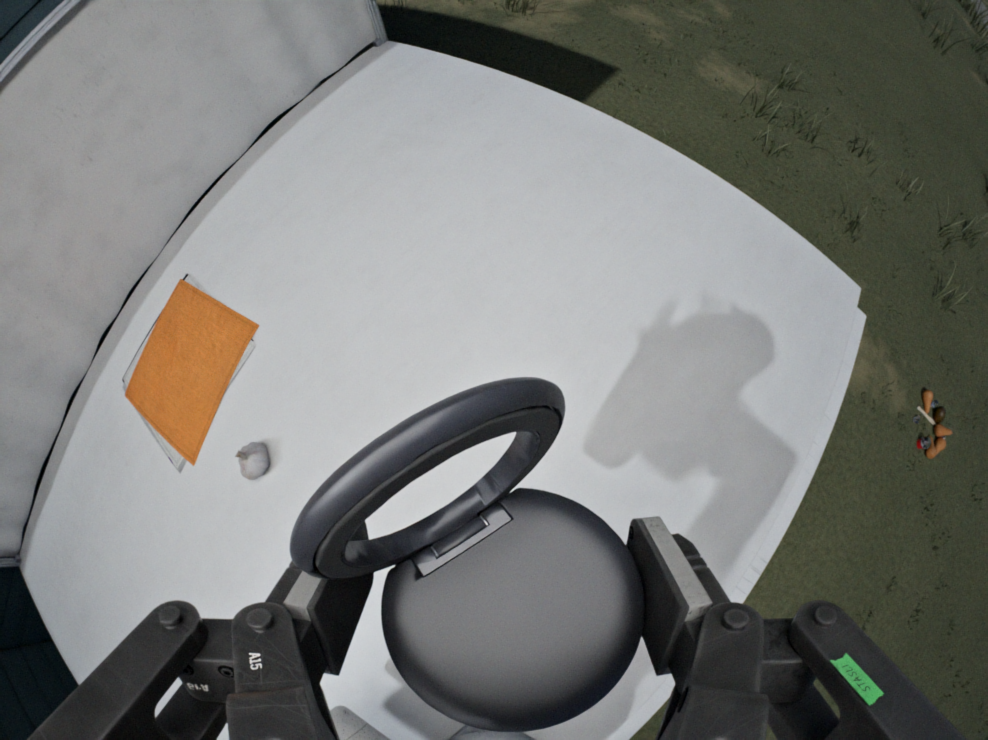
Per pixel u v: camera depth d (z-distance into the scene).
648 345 0.614
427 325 0.647
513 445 0.091
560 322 0.633
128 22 0.360
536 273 0.658
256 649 0.051
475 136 0.749
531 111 0.761
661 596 0.074
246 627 0.055
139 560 0.566
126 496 0.604
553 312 0.638
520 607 0.081
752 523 0.527
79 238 0.541
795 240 0.646
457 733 0.462
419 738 0.469
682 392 0.591
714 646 0.052
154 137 0.582
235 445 0.617
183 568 0.561
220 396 0.639
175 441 0.623
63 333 0.597
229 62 0.617
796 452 0.548
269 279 0.697
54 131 0.365
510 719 0.067
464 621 0.079
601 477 0.568
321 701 0.059
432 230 0.693
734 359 0.597
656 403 0.590
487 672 0.073
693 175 0.695
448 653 0.075
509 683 0.072
